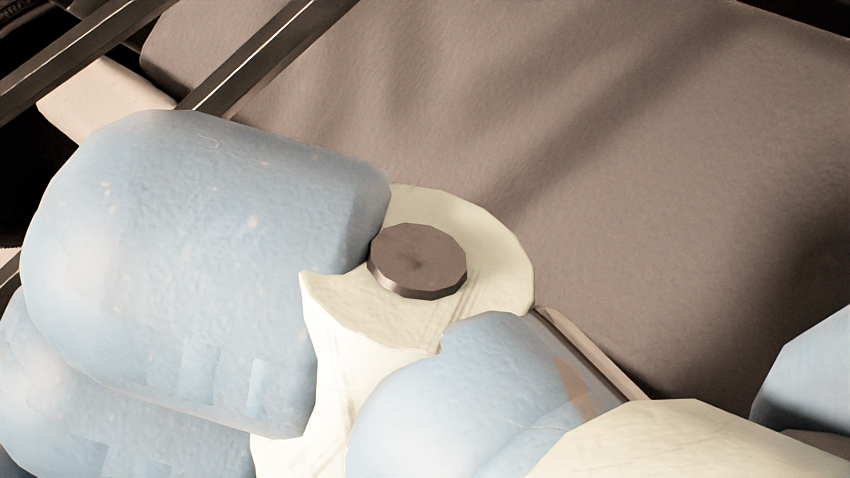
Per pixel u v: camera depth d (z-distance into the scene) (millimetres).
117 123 87
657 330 151
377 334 80
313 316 81
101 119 224
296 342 82
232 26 226
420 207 87
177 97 234
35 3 489
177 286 82
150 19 135
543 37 179
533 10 182
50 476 98
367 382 81
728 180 152
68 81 236
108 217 83
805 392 60
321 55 208
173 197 83
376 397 81
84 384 95
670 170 158
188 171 84
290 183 84
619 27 171
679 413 59
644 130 162
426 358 80
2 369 96
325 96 204
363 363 81
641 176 160
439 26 193
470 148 180
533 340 81
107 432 95
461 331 81
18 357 96
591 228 162
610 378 81
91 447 96
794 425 61
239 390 84
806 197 145
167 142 85
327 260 82
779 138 150
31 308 86
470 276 84
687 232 153
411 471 79
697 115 158
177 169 84
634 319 154
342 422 84
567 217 165
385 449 80
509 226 171
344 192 84
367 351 80
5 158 546
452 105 185
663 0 168
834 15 188
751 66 156
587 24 175
